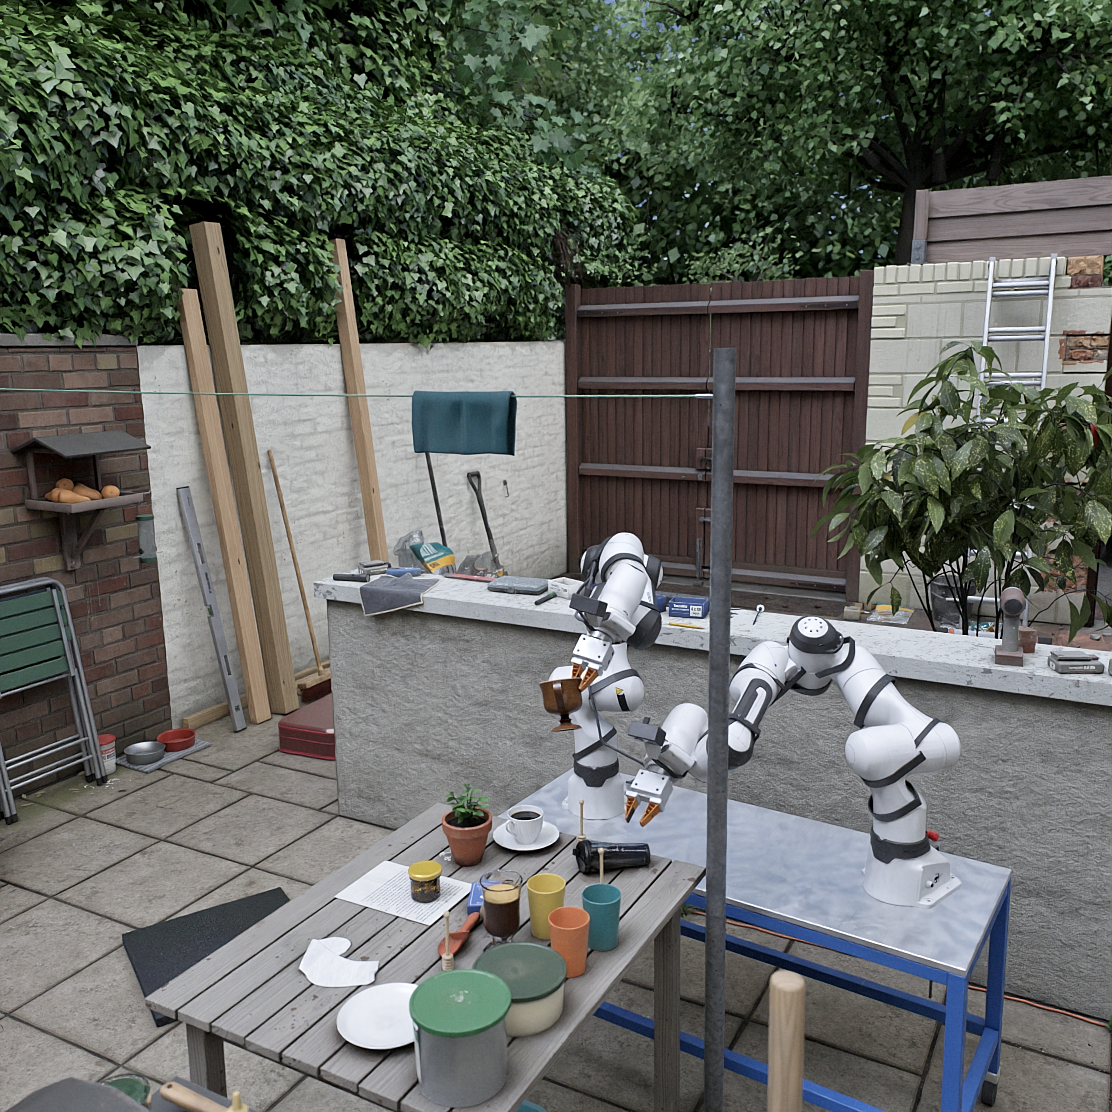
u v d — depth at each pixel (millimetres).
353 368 5849
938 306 6753
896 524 4623
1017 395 4879
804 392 7332
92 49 4422
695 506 7878
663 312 7673
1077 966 2889
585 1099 2593
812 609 7168
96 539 4597
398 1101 1577
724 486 2011
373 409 6172
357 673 3979
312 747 4722
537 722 3614
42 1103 1209
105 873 3740
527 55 8381
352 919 2062
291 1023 1755
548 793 2894
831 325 7159
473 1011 1569
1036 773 2847
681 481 7902
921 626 6739
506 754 3704
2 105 4069
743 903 2326
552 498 8167
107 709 4722
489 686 3686
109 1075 2720
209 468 4989
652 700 3381
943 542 4558
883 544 4518
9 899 3581
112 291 4462
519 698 3633
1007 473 4461
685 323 7660
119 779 4543
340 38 7218
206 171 4991
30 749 4410
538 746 3634
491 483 7365
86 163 4302
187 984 1868
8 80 3975
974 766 2922
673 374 7778
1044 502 4301
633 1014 2581
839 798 3129
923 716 2320
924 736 2269
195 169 4879
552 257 8324
